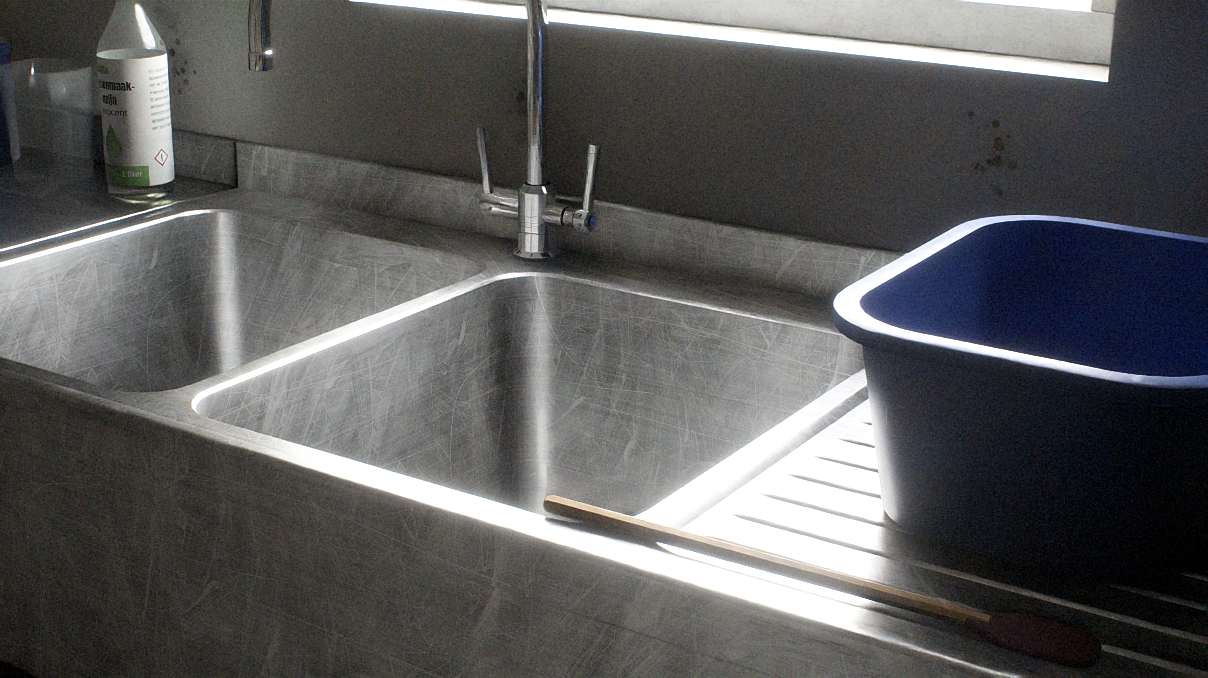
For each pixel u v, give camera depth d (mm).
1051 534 1121
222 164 2138
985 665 1006
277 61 2061
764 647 1083
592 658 1174
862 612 1072
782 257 1726
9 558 1535
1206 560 1163
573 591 1160
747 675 1104
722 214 1771
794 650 1070
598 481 1814
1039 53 1631
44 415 1438
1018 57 1637
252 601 1360
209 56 2123
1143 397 1032
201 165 2160
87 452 1419
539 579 1174
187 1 2119
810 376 1643
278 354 1529
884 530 1204
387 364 1639
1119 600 1105
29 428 1455
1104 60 1598
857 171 1672
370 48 1974
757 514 1228
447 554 1217
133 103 2005
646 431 1765
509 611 1206
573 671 1187
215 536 1364
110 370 1948
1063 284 1415
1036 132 1561
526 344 1810
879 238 1678
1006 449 1115
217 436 1335
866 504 1247
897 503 1193
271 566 1336
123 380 1967
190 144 2161
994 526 1144
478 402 1777
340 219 1991
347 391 1594
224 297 2057
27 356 1844
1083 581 1131
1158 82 1487
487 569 1199
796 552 1168
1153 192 1515
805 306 1690
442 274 1869
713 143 1754
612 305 1753
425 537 1224
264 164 2097
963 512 1153
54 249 1857
